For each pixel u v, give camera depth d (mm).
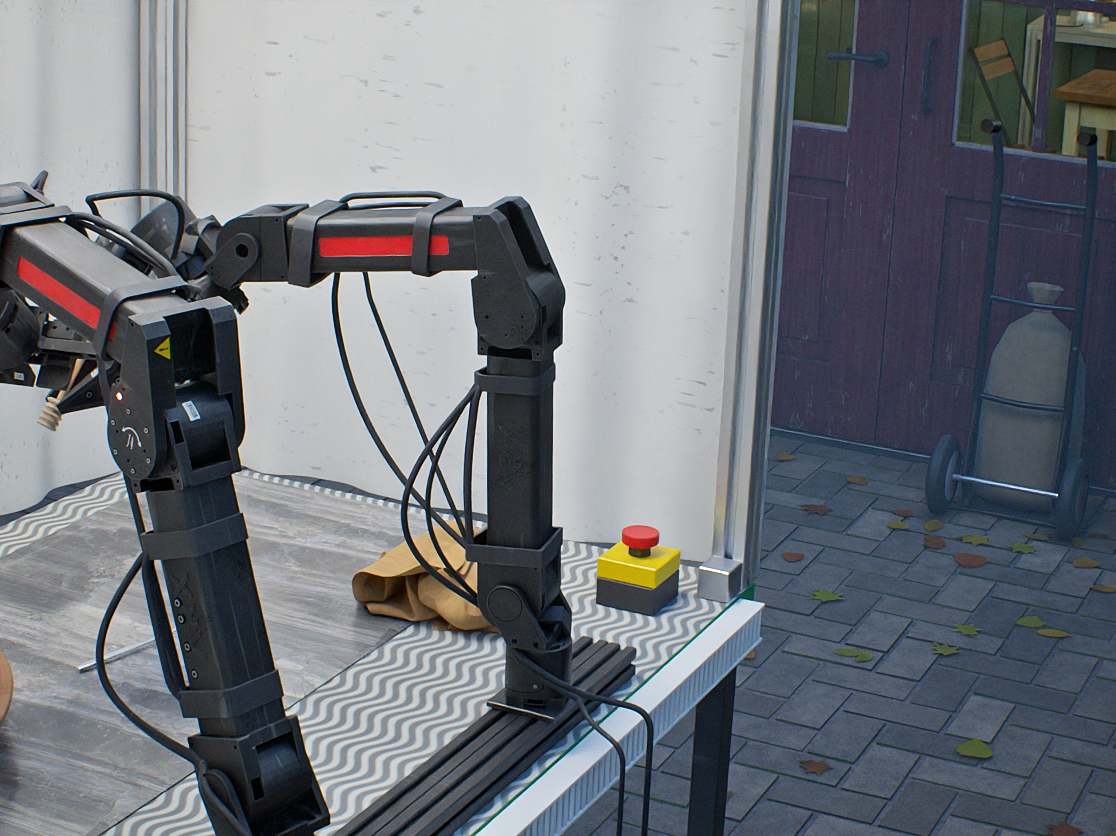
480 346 1808
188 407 1475
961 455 5514
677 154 2240
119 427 1473
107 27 2401
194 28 2462
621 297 2310
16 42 2266
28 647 2044
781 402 5711
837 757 3857
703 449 2313
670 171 2250
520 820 1770
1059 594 4676
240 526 1501
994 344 5404
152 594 1501
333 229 1822
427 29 2327
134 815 1736
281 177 2461
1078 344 4940
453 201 1831
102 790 1770
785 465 5459
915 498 5251
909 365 5516
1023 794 3742
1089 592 4693
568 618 1909
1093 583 4737
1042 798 3722
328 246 1830
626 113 2247
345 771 1835
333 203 1869
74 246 1537
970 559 4850
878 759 3855
